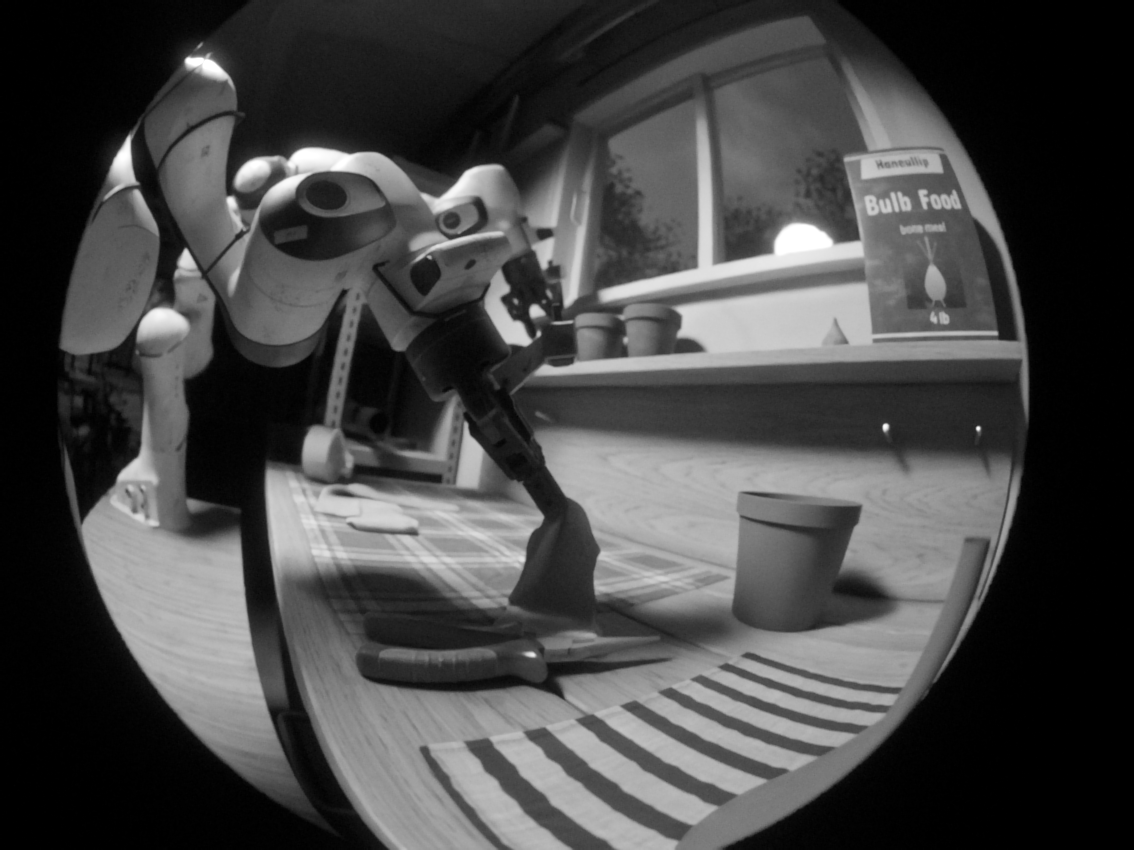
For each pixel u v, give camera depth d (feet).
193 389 11.816
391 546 1.509
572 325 1.010
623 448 2.508
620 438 2.542
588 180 3.774
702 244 2.634
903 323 1.072
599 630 1.022
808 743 0.416
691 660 0.864
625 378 2.307
